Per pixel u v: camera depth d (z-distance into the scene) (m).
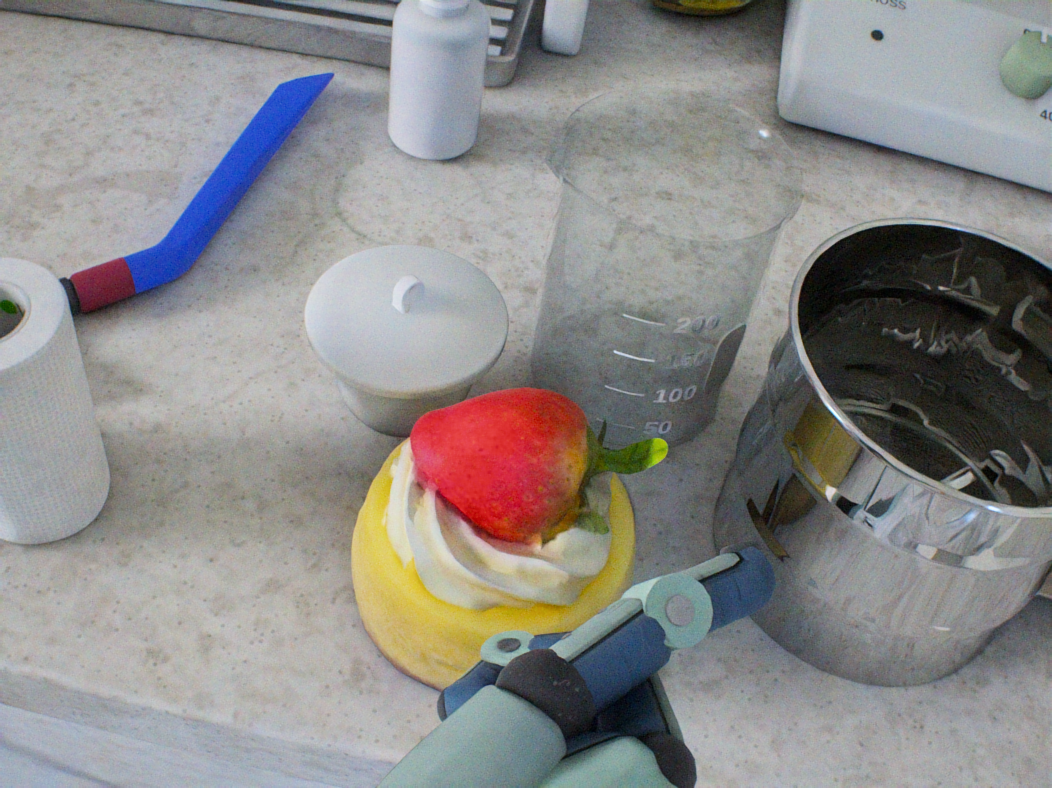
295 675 0.319
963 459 0.384
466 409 0.305
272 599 0.333
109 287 0.388
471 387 0.393
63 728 0.387
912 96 0.484
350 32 0.490
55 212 0.423
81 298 0.384
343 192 0.447
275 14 0.497
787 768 0.318
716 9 0.550
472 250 0.435
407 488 0.302
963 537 0.279
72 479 0.322
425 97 0.439
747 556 0.227
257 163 0.437
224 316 0.400
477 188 0.458
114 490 0.349
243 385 0.381
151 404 0.372
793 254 0.456
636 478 0.377
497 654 0.242
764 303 0.436
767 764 0.319
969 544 0.281
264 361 0.389
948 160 0.500
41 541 0.332
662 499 0.373
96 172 0.439
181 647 0.320
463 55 0.427
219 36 0.499
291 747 0.312
